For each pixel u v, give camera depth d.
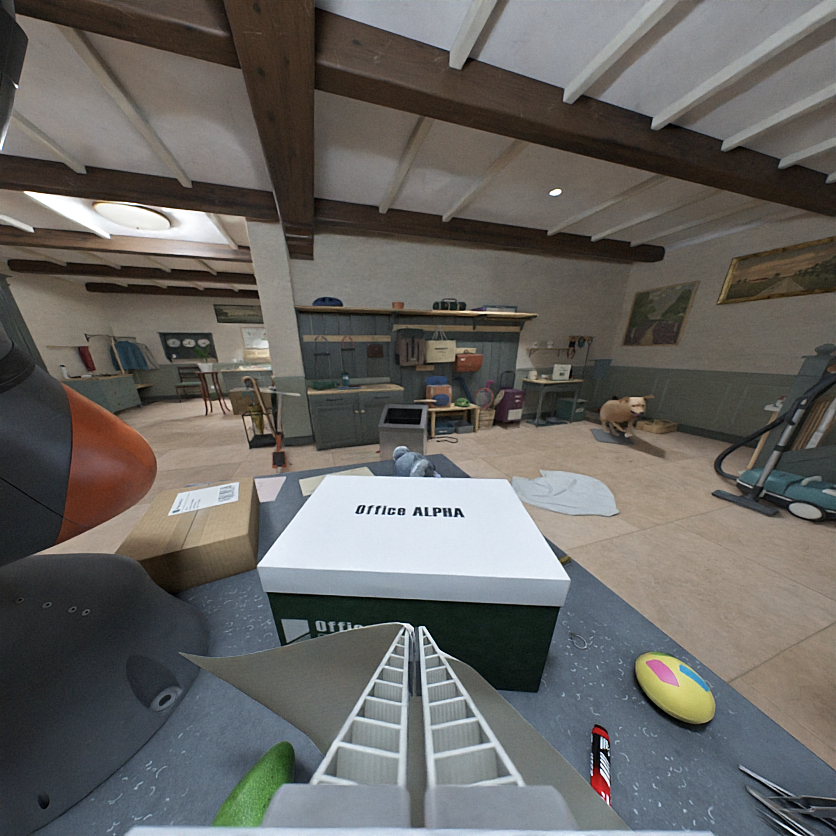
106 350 5.010
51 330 3.998
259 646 0.384
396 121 1.441
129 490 0.284
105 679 0.275
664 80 1.231
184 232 2.770
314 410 2.647
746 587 1.181
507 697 0.326
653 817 0.242
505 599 0.276
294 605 0.301
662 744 0.286
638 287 3.605
